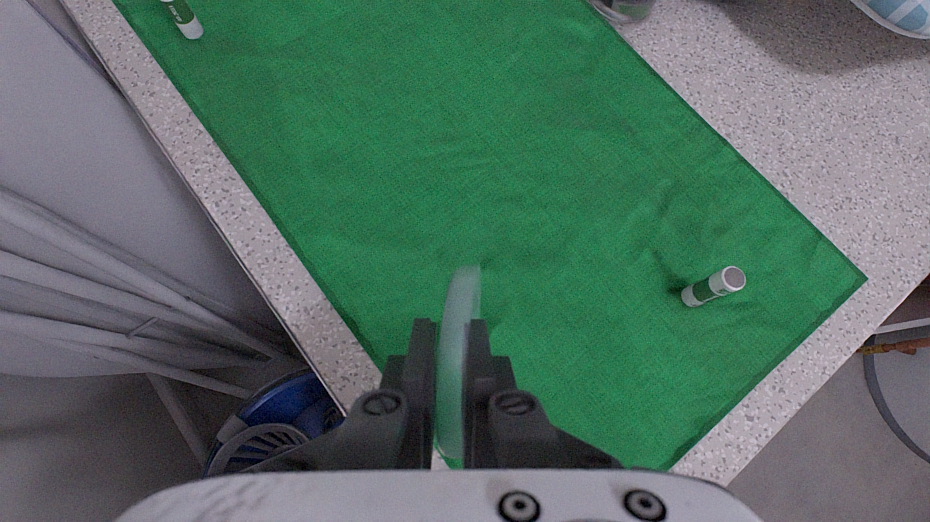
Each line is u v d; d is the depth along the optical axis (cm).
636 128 34.9
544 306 30.3
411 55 35.3
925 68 38.9
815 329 31.3
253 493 6.7
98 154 47.6
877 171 35.6
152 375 102.7
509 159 33.3
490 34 36.4
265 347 86.8
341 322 29.2
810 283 32.3
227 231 30.3
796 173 34.9
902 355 115.1
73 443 70.5
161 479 83.4
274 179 31.5
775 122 36.2
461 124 33.8
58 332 50.9
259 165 31.7
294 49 34.6
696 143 34.9
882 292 32.6
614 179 33.5
